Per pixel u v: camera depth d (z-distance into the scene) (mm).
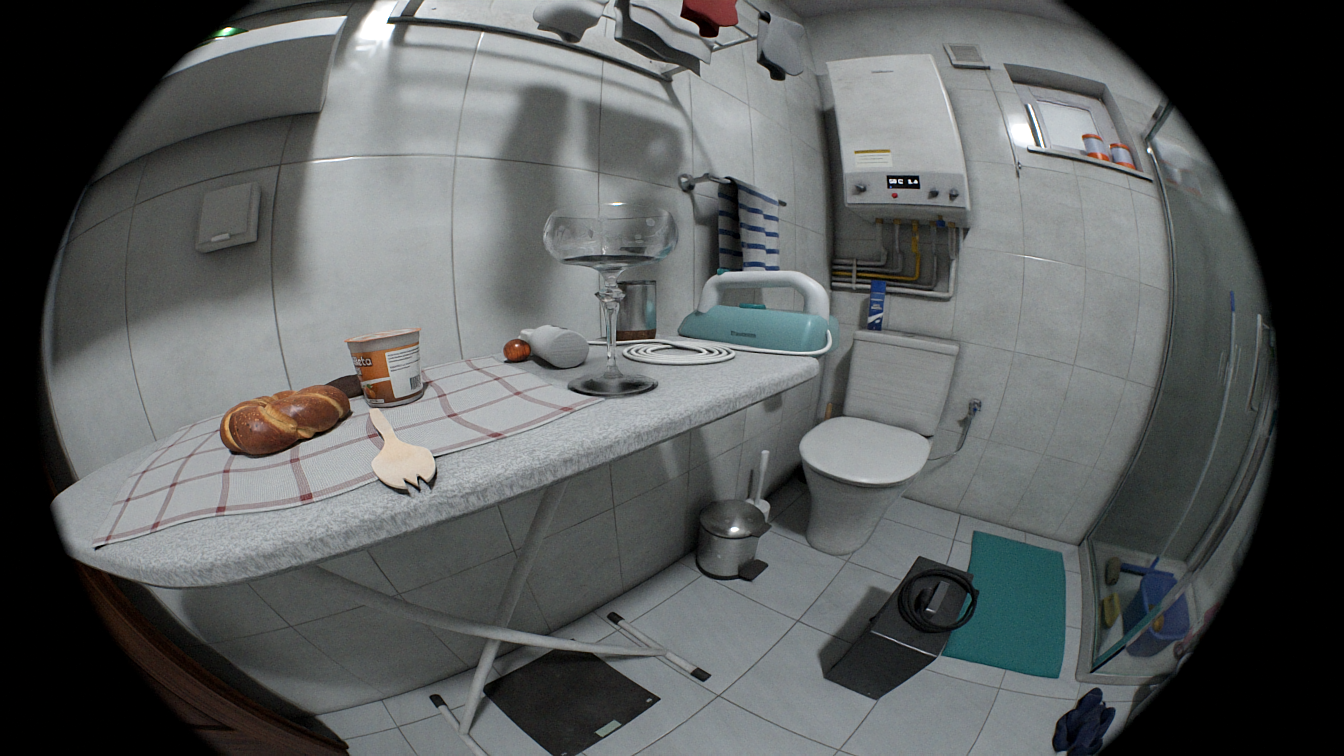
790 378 379
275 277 281
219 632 187
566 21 233
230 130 127
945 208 759
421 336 450
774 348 501
